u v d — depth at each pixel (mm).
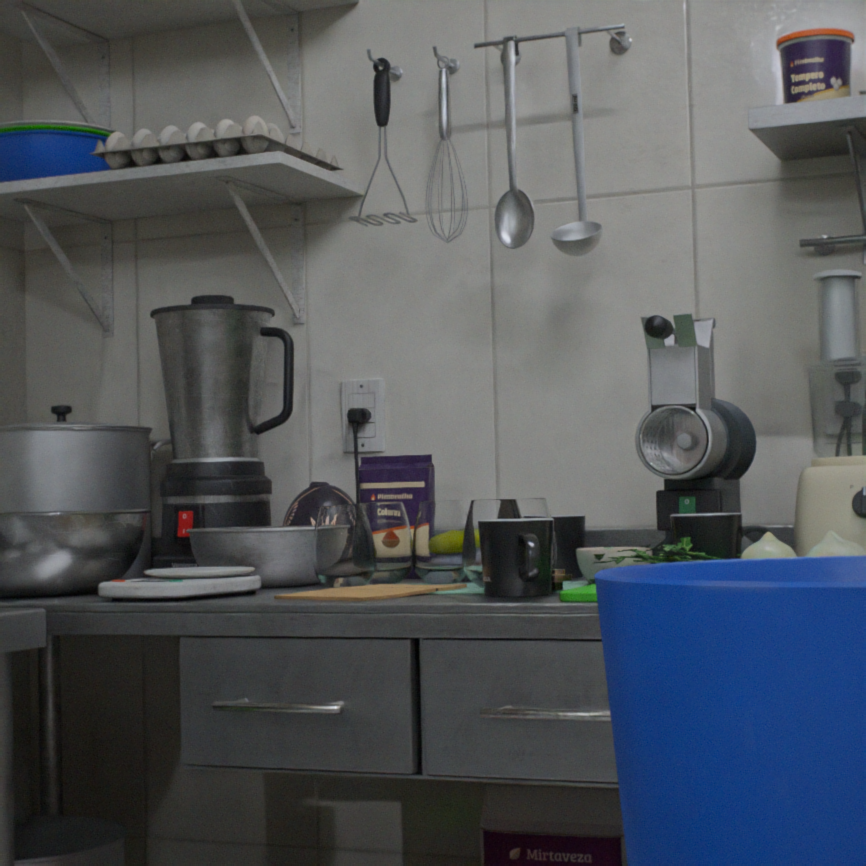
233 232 2839
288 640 2008
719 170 2526
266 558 2327
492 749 1905
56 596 2283
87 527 2233
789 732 167
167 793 2852
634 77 2581
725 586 170
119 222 2925
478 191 2673
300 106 2796
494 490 2646
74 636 2933
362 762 1966
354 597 2005
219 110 2857
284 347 2601
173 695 2854
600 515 2579
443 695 1930
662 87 2564
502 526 1993
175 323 2583
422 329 2702
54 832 2418
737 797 171
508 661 1901
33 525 2200
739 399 2504
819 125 2254
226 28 2857
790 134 2306
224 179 2566
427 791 2673
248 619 2015
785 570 231
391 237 2727
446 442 2679
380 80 2671
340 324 2757
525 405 2631
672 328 2150
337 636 1971
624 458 2568
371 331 2736
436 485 2684
